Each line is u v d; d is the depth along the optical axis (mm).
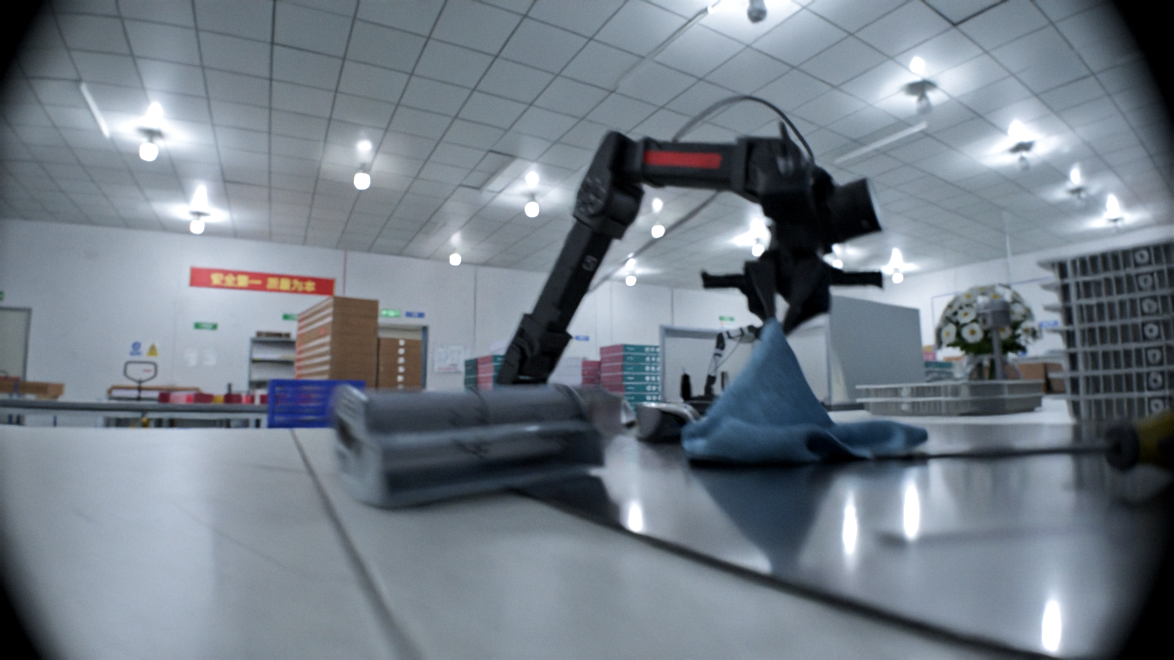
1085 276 663
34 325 7939
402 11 4015
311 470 411
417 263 11393
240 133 5795
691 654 104
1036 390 1179
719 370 4566
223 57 4404
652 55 4614
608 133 735
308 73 4760
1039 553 140
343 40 4326
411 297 11255
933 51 4402
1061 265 701
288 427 3442
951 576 130
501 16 4123
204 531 194
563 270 787
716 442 377
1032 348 10818
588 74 4938
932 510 208
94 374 8365
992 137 5901
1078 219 8595
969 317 1684
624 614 126
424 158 6655
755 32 4305
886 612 113
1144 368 594
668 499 253
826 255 579
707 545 173
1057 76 4549
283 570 154
